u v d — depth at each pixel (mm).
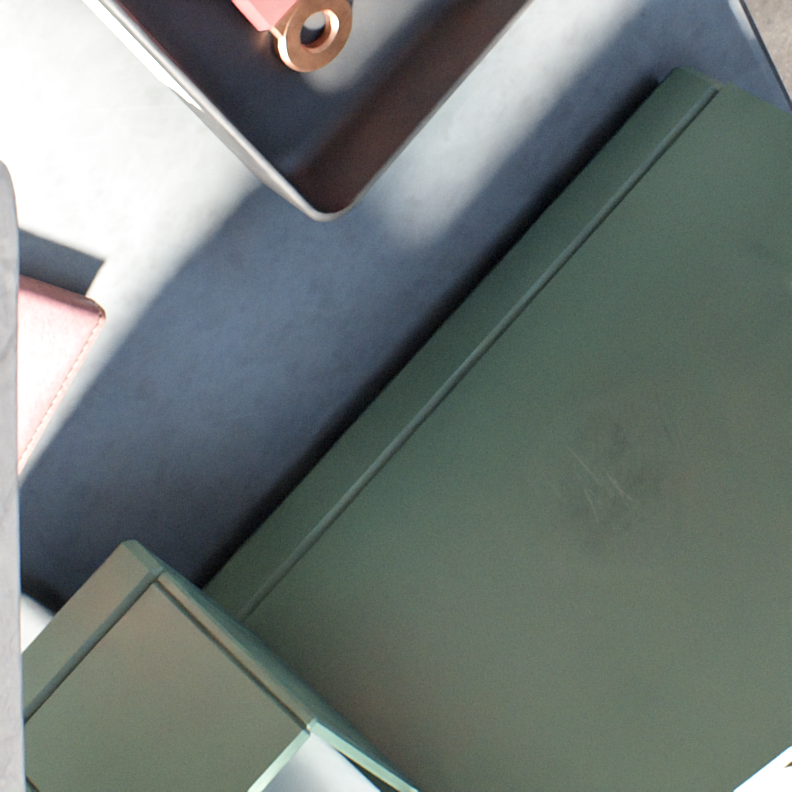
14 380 63
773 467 541
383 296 600
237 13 502
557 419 576
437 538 566
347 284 585
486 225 620
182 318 542
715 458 550
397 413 597
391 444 592
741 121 615
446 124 585
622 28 625
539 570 548
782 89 709
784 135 606
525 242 618
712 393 562
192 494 577
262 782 460
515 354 594
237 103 516
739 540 532
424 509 574
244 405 576
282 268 562
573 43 611
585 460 564
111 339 526
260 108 523
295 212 556
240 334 562
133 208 511
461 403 591
